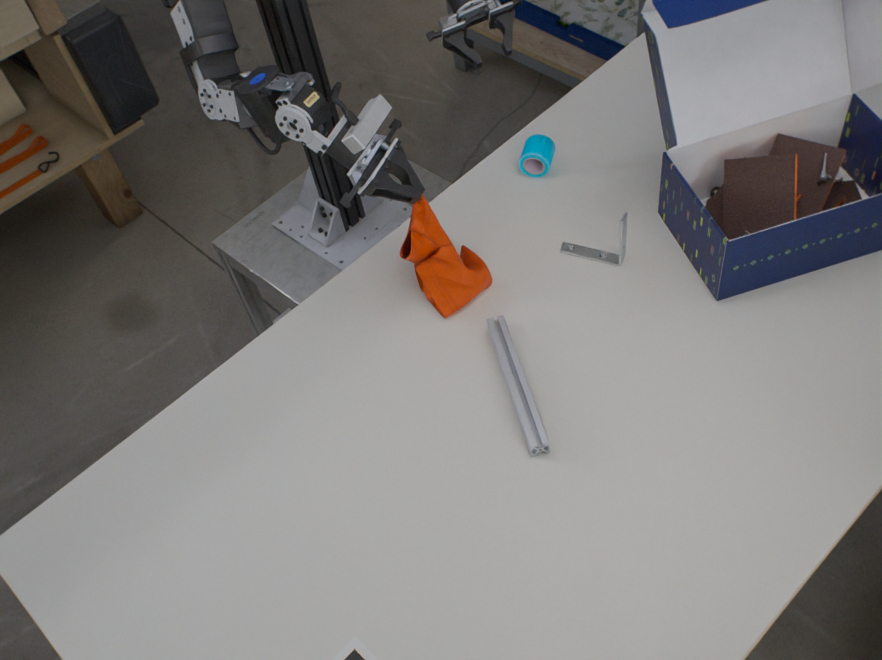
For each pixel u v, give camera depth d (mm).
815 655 1778
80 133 2577
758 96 1372
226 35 1402
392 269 1475
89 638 1157
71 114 2637
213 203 2808
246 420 1329
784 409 1224
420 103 2977
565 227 1481
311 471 1261
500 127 2851
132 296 2608
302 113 1228
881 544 1893
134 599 1180
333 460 1267
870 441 1181
